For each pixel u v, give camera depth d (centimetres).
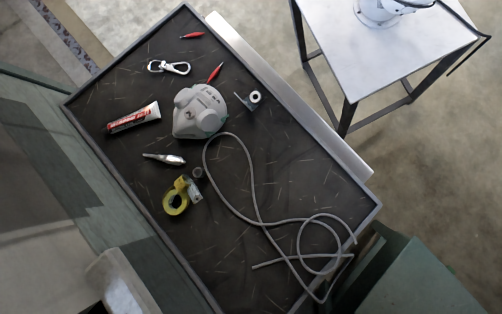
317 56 185.2
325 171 89.1
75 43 200.7
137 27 203.3
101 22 204.5
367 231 171.1
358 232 84.2
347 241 83.7
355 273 151.6
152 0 208.1
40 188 64.4
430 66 194.2
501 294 163.7
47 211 61.6
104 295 57.4
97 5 207.7
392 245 105.0
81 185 74.9
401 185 176.8
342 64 102.7
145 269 71.2
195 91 92.0
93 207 72.4
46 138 78.0
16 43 201.6
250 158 89.9
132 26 203.5
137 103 94.8
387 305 88.1
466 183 176.7
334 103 189.0
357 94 100.1
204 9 206.0
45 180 67.1
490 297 163.3
